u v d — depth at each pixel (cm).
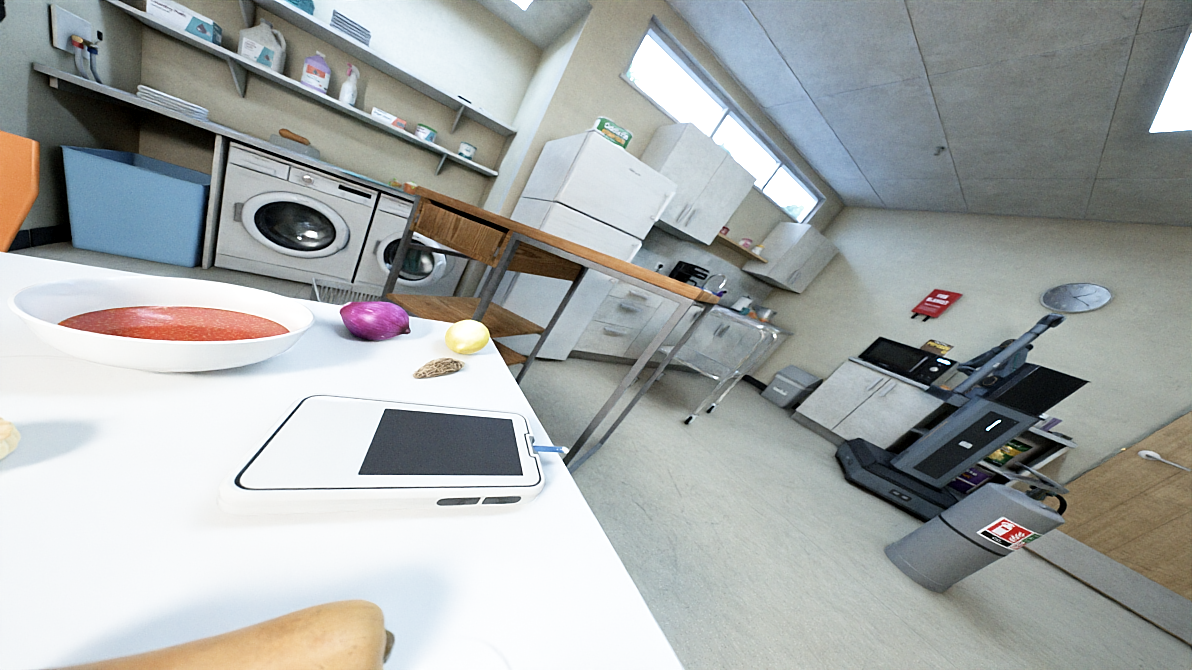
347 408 25.4
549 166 176.4
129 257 156.9
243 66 169.6
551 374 202.5
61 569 13.6
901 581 129.9
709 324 282.4
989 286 255.3
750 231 312.2
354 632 12.2
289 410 23.2
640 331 249.7
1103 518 187.7
